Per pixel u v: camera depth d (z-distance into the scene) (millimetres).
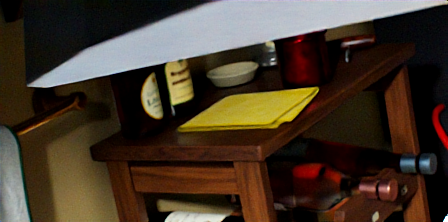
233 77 1841
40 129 1584
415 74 2381
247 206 1556
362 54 1896
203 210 1909
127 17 64
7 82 1533
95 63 73
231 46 66
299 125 1586
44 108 1579
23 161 1555
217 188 1577
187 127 1643
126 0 64
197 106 1773
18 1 1508
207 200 1919
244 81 1853
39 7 80
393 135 1953
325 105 1649
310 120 1612
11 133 1431
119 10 65
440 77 2353
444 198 2437
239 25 61
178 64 1709
